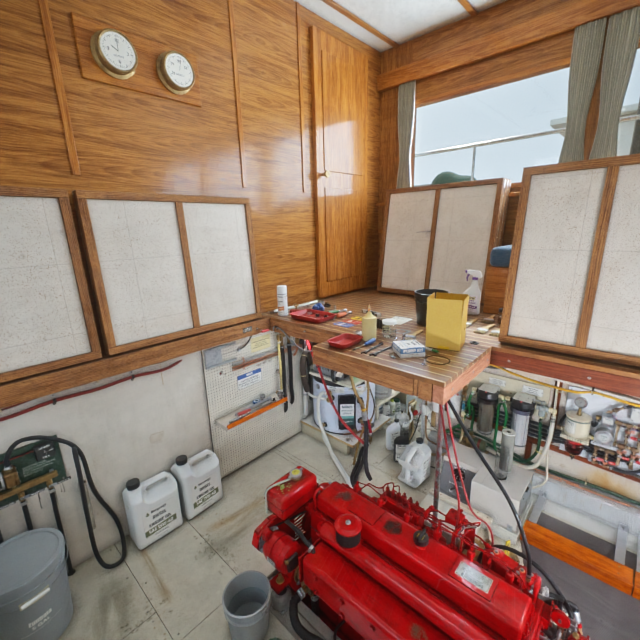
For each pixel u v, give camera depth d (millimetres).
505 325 1684
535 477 2154
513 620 1107
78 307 1564
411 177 3050
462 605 1205
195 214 1916
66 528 1762
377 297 2892
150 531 1901
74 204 1554
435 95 2759
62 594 1509
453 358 1542
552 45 2241
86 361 1630
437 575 1261
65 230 1498
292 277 2632
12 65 1381
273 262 2478
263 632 1465
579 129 2209
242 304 2196
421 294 1991
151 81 1730
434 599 1214
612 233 1412
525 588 1258
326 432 2722
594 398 1950
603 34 2056
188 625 1534
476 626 1136
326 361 1708
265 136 2276
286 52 2300
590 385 1448
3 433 1526
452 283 2672
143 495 1890
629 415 1859
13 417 1526
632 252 1376
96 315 1718
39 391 1481
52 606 1461
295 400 2831
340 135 2726
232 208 2078
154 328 1815
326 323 2156
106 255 1624
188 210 1885
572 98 2200
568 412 1983
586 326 1477
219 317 2086
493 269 2213
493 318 2165
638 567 1701
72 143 1545
